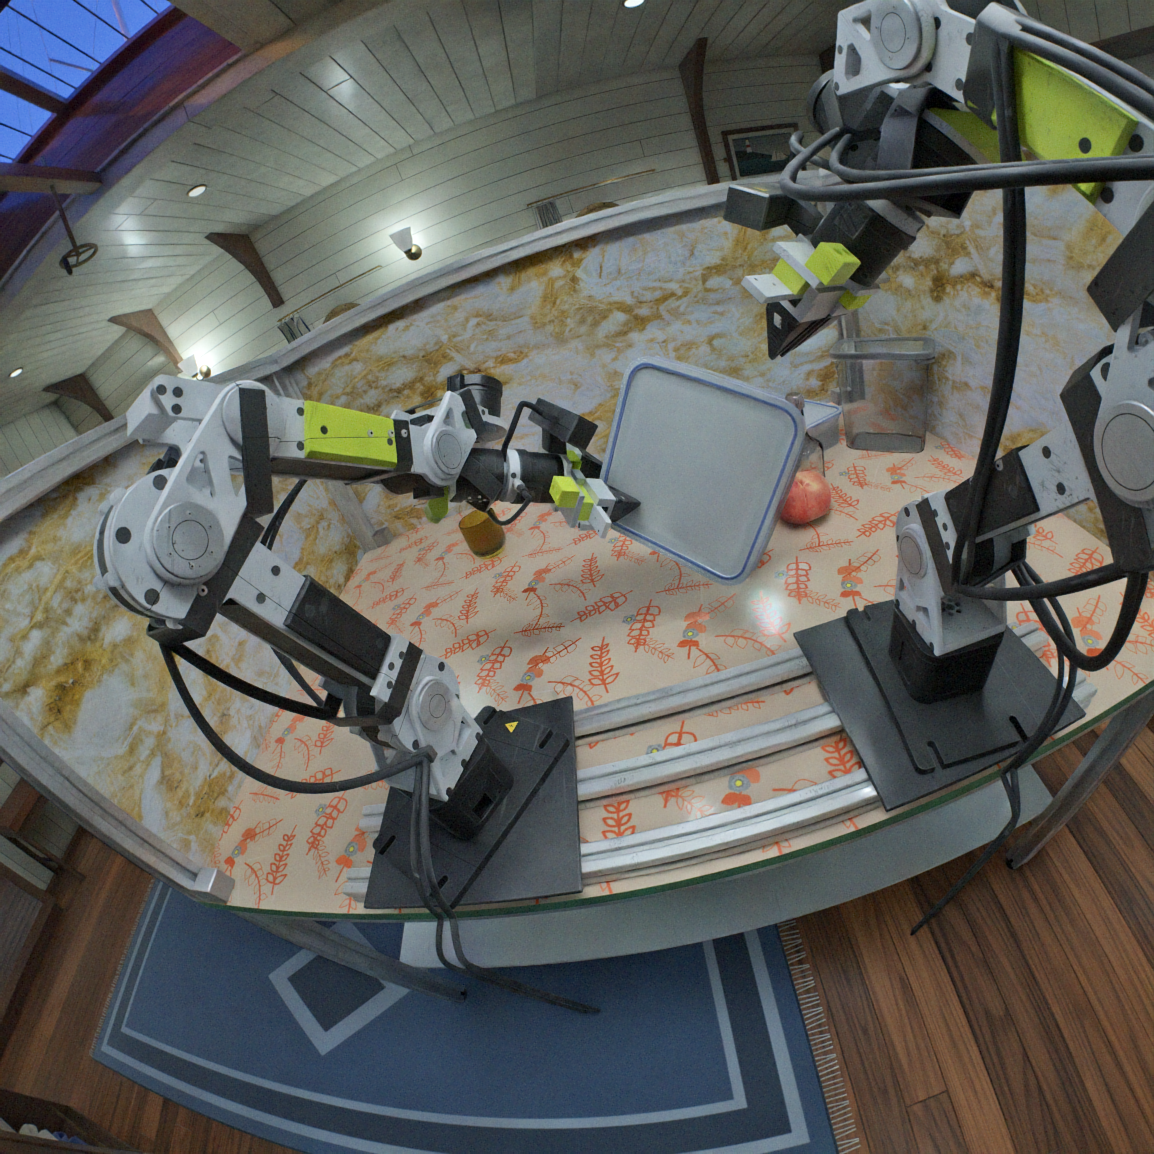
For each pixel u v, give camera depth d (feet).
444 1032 2.586
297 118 3.458
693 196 2.602
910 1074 1.599
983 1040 1.552
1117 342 0.354
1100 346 1.202
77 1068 1.995
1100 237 0.969
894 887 2.604
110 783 1.310
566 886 1.177
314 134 4.005
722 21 3.768
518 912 1.303
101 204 2.482
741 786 1.386
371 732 1.168
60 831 5.037
